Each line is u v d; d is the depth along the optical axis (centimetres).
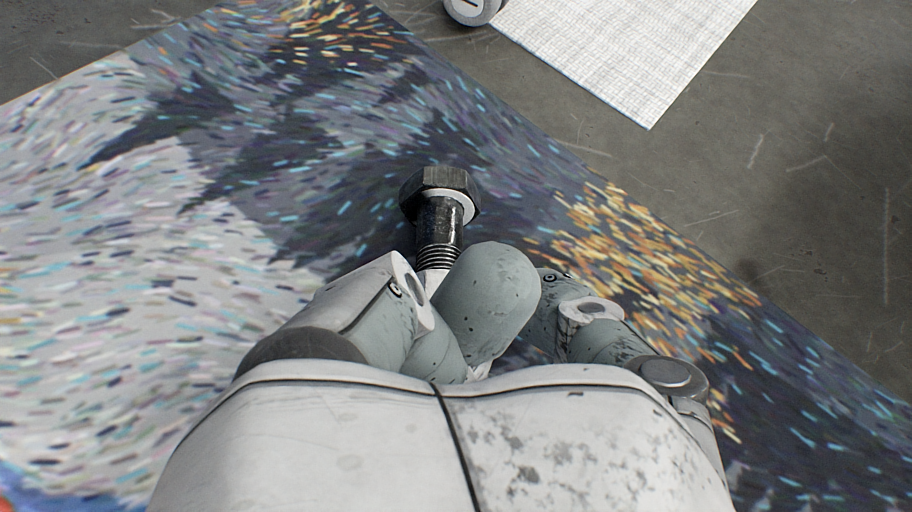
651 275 25.9
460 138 27.3
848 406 24.9
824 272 28.2
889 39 38.8
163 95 25.1
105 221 22.0
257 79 26.5
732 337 25.3
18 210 21.5
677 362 16.8
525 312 16.8
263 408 8.6
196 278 21.7
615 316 19.0
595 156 28.7
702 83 32.8
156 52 26.0
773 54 35.4
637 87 31.4
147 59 25.7
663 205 28.1
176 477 8.7
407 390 9.2
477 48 30.5
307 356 10.0
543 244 25.5
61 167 22.6
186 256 22.0
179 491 8.5
